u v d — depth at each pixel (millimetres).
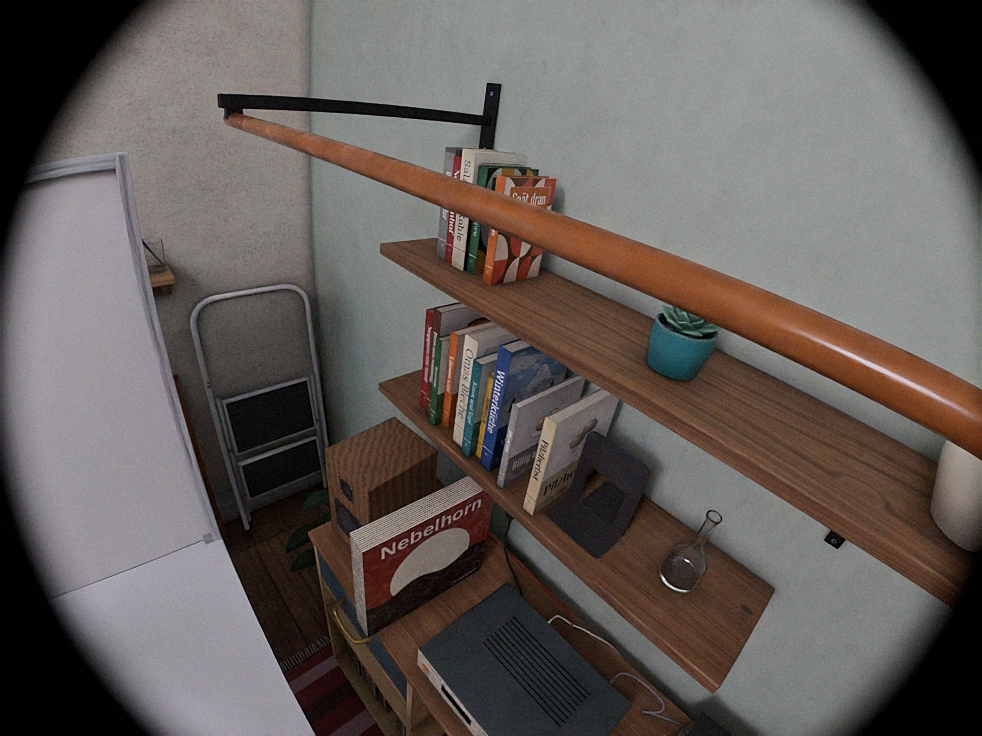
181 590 891
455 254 815
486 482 835
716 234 648
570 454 770
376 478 954
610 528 781
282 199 1564
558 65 755
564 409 716
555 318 693
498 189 696
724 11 545
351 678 1439
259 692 757
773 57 523
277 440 1910
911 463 490
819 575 653
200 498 934
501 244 741
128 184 599
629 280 208
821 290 564
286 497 2201
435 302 1219
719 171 619
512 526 1235
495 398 783
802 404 576
